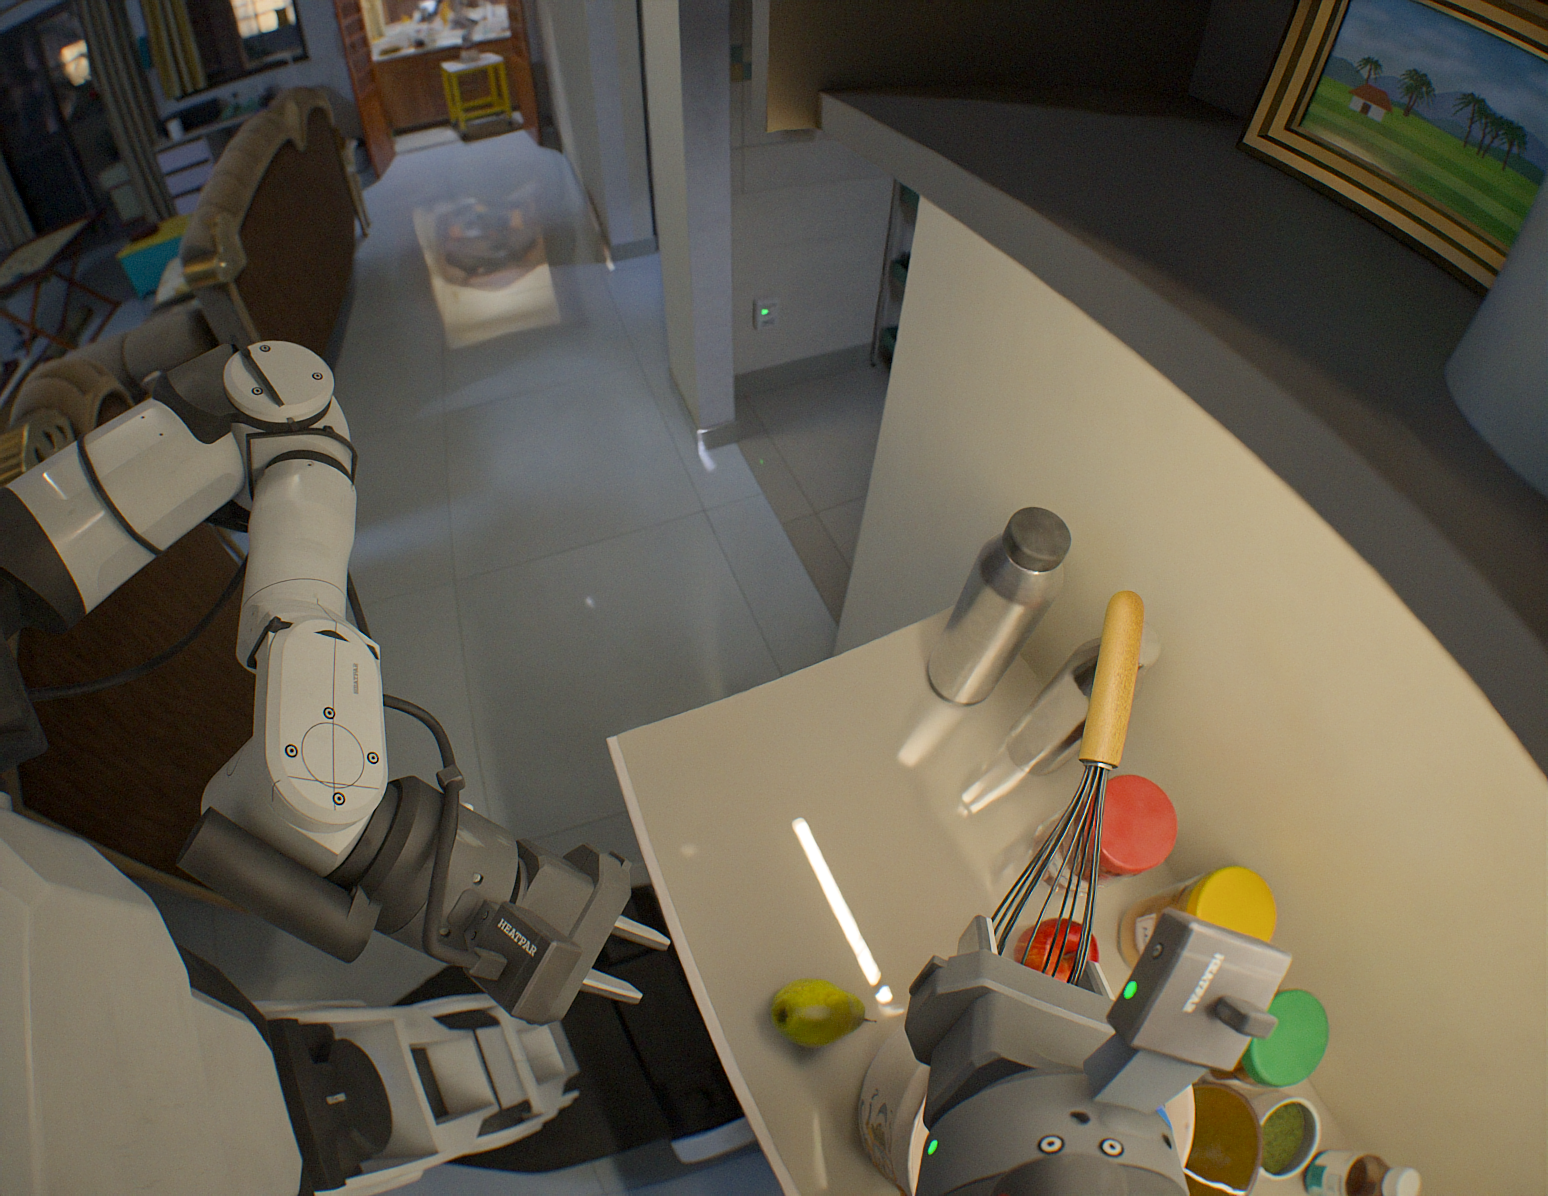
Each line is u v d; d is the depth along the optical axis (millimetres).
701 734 634
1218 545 420
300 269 2111
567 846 1220
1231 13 296
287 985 859
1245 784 408
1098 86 317
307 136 2299
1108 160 211
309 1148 180
